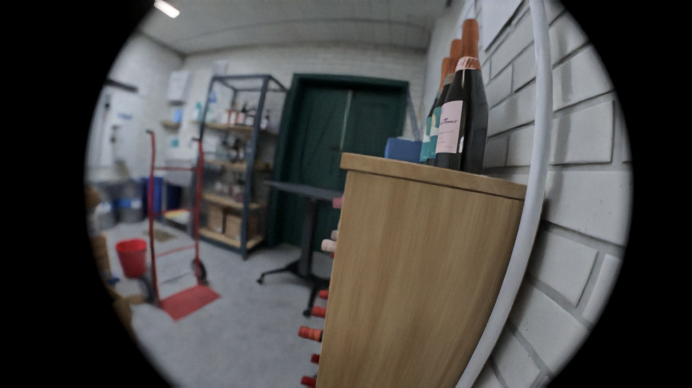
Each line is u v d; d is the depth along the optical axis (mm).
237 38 2128
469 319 235
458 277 235
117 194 1754
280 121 2224
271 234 2342
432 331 242
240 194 2055
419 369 248
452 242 234
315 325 1265
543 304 183
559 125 204
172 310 989
